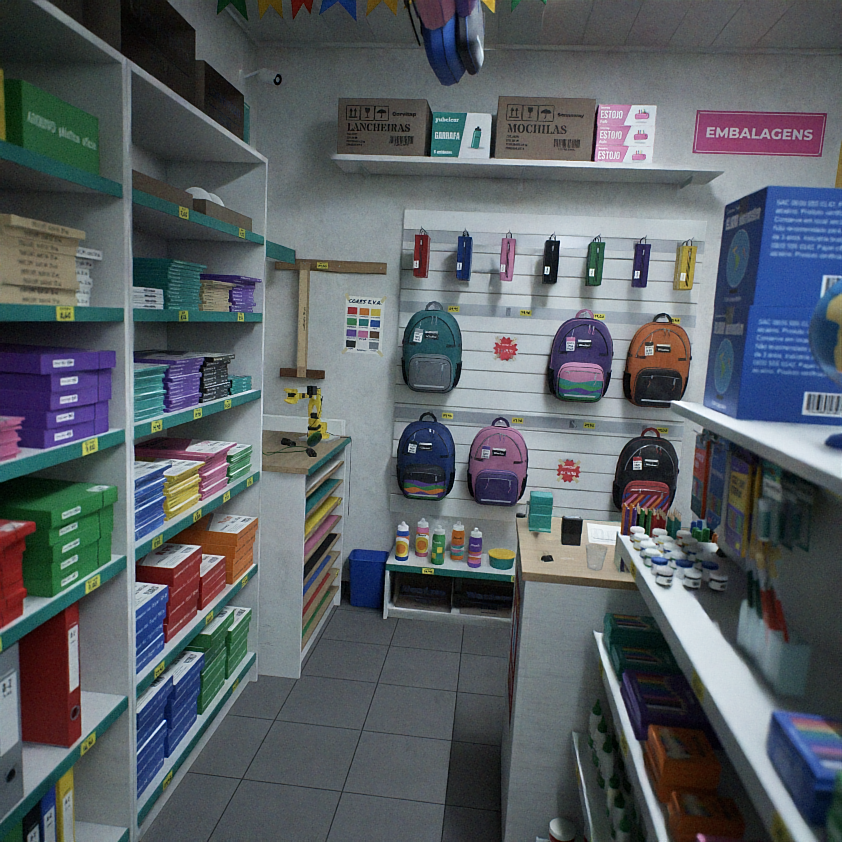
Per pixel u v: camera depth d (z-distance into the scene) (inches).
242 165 100.98
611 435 138.70
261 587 112.71
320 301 142.20
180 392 81.06
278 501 110.26
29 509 56.66
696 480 64.20
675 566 58.00
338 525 141.33
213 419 107.06
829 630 45.18
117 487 65.33
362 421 144.84
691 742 47.34
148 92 69.86
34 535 57.14
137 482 70.40
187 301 80.54
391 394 143.34
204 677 93.59
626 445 132.28
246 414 106.35
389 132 125.42
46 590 57.99
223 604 95.95
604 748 63.01
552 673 72.50
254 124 137.59
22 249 51.69
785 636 40.07
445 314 131.55
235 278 94.39
